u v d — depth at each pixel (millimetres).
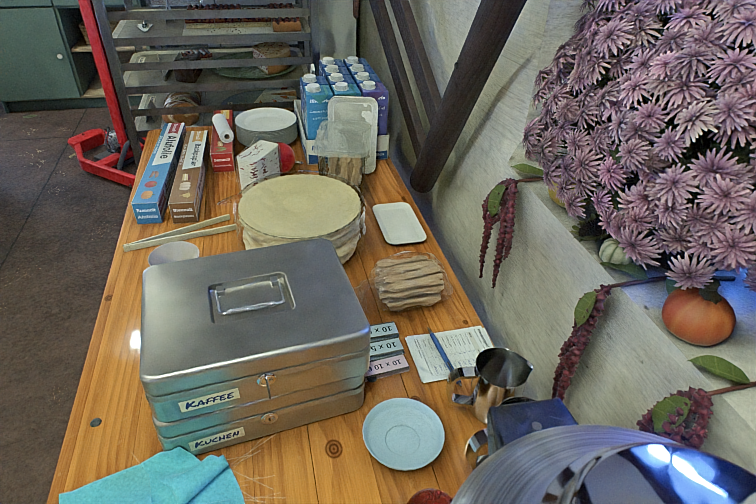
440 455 760
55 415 1692
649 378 749
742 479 312
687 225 598
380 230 1221
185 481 691
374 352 904
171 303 738
